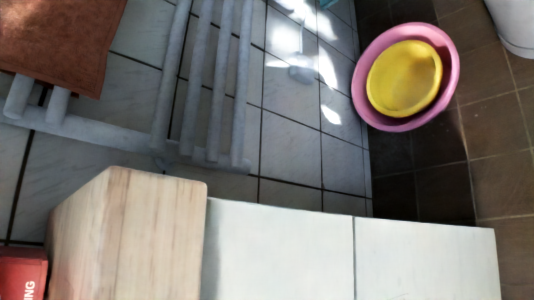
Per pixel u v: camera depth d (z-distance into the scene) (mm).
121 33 491
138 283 93
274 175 664
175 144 439
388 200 879
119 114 464
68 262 131
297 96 778
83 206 122
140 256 96
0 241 321
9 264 178
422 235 315
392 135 918
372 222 250
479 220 677
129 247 94
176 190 110
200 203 116
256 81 690
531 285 559
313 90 831
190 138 437
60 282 145
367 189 910
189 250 108
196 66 473
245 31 567
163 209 105
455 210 727
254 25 728
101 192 96
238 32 685
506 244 618
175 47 451
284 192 673
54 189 378
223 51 517
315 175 758
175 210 108
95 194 104
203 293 138
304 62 784
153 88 514
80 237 114
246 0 592
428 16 901
